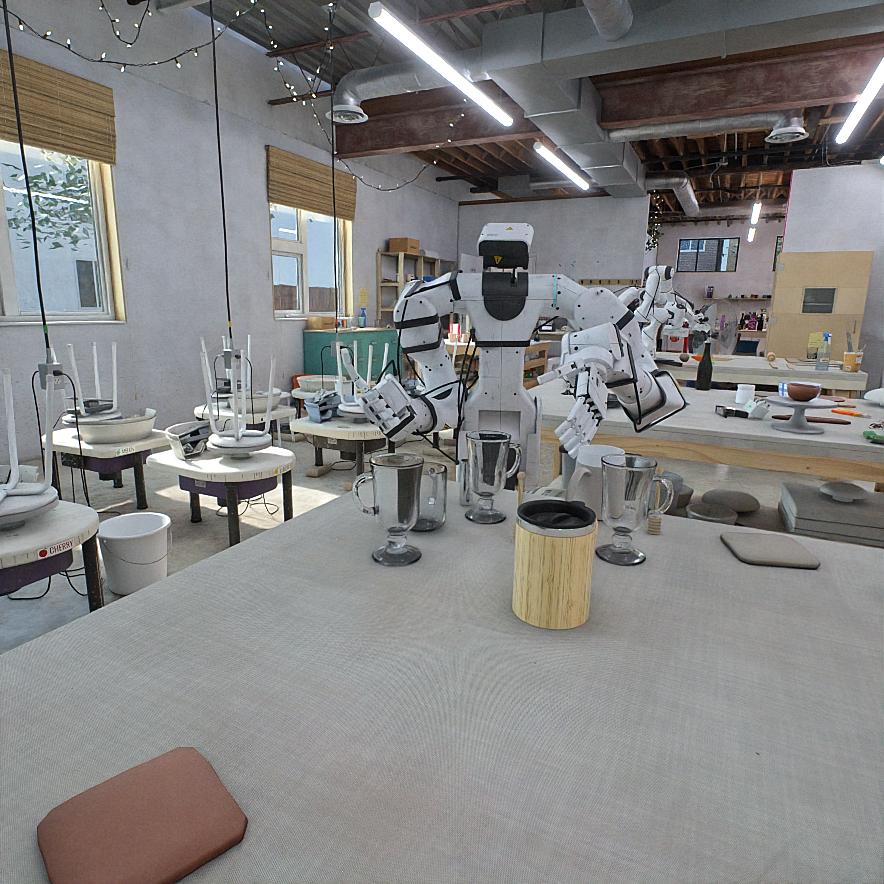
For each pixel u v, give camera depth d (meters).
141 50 5.001
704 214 11.339
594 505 0.977
